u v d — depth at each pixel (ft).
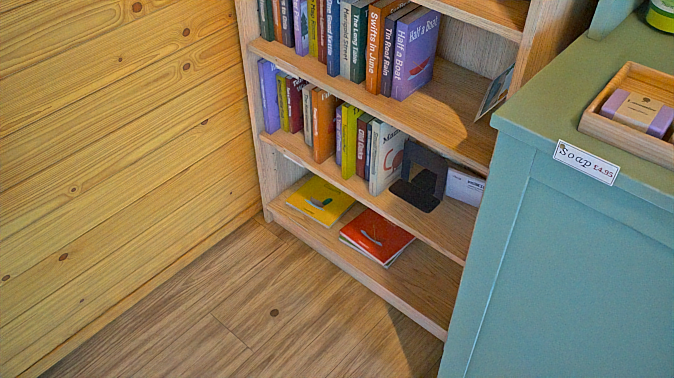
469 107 3.887
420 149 4.364
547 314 2.971
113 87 4.025
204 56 4.522
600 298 2.660
